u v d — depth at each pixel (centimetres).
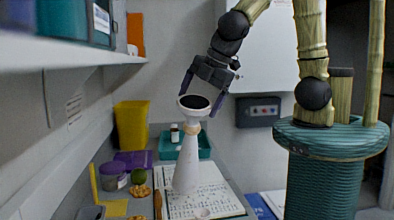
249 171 173.4
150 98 153.9
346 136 65.4
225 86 60.3
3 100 45.4
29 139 55.0
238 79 130.4
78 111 90.0
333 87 81.6
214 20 151.6
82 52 25.8
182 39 150.6
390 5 251.7
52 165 61.4
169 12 146.7
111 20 46.9
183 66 153.6
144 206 81.5
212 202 80.9
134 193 86.6
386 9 258.1
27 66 14.6
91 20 35.2
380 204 210.0
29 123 55.4
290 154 94.1
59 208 63.7
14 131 48.9
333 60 315.3
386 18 259.7
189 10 148.3
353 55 319.8
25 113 53.8
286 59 132.5
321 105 73.1
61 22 27.7
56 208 57.4
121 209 78.6
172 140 142.9
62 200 61.7
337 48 313.3
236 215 75.4
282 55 131.7
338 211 80.3
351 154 61.3
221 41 58.3
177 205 79.5
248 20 56.7
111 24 46.8
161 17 146.5
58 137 71.8
